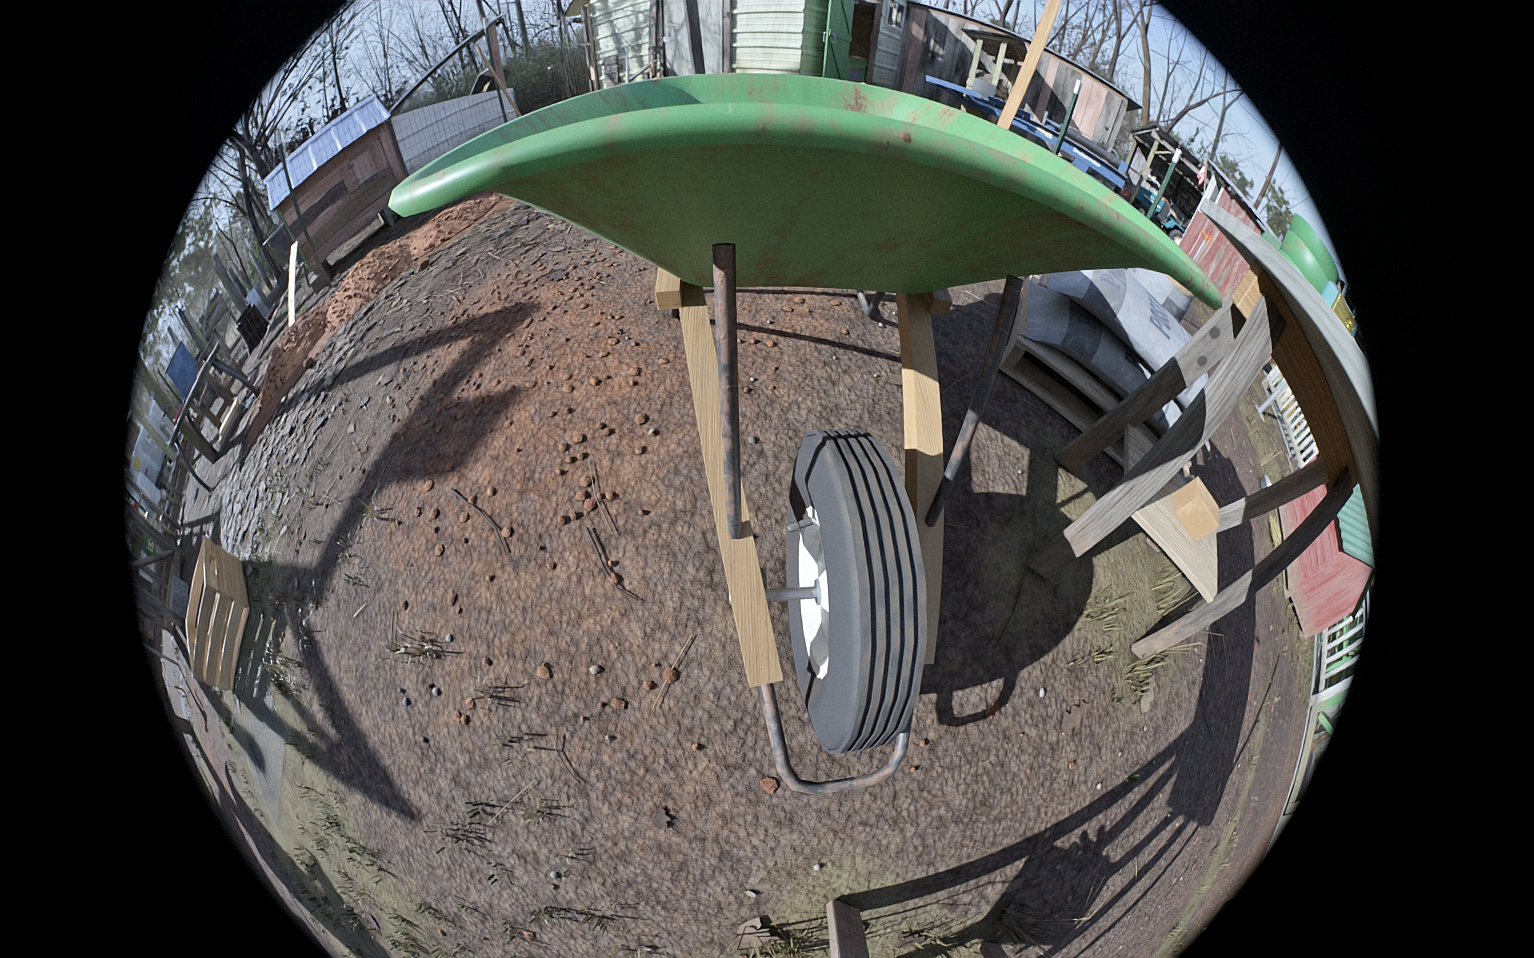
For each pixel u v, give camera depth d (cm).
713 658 60.1
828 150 12.6
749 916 37.9
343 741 41.0
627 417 81.8
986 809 45.6
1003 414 85.8
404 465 75.4
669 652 60.3
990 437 82.2
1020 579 66.2
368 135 102.1
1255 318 13.9
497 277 113.4
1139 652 54.4
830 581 31.6
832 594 31.1
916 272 35.4
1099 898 25.0
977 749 51.5
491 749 49.2
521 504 71.7
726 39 232.4
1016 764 49.2
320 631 52.2
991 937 28.7
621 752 52.0
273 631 47.2
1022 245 21.1
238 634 39.3
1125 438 53.3
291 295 122.2
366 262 119.3
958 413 84.9
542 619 61.5
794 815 47.9
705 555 68.2
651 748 52.7
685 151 12.7
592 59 299.5
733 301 25.6
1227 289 202.3
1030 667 57.9
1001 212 16.6
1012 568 67.4
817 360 90.4
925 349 49.7
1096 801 41.1
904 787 49.5
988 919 31.9
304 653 48.1
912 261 31.4
